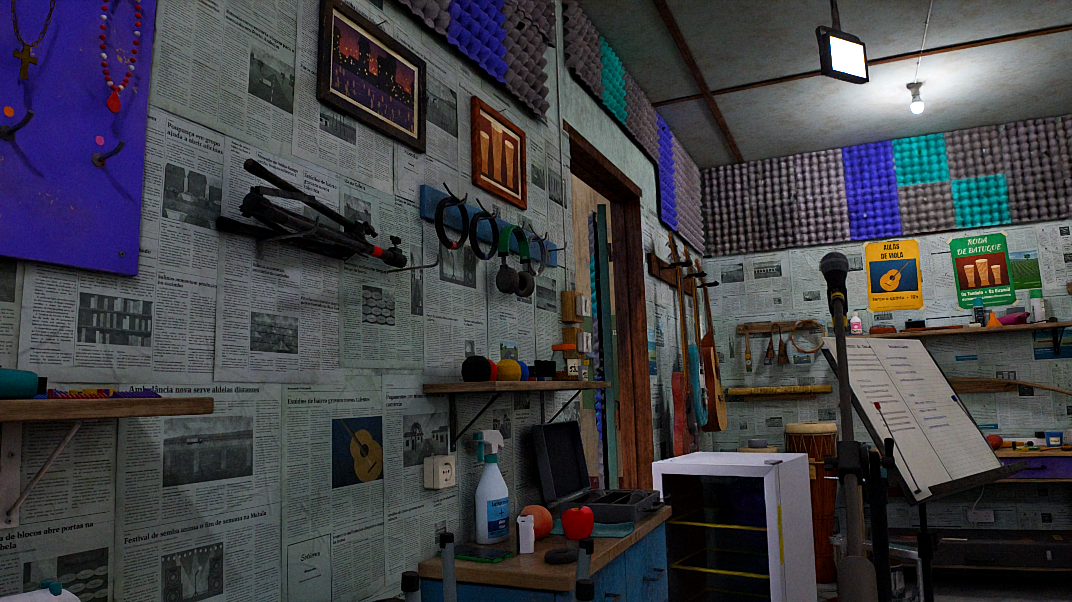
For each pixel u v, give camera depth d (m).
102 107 0.839
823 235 4.197
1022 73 3.191
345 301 1.263
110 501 0.821
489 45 1.845
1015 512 3.633
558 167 2.308
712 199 4.530
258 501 1.035
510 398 1.840
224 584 0.961
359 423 1.267
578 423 2.273
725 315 4.432
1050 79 3.256
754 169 4.426
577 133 2.517
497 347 1.796
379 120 1.381
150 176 0.911
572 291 2.214
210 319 0.985
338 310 1.244
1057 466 3.232
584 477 2.051
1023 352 3.703
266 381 1.071
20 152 0.743
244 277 1.049
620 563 1.582
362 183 1.339
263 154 1.106
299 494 1.112
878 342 1.261
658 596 1.847
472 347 1.676
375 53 1.399
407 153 1.488
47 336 0.769
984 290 3.817
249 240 1.065
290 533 1.086
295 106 1.182
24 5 0.754
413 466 1.410
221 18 1.044
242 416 1.022
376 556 1.277
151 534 0.866
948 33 2.811
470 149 1.754
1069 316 3.624
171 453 0.906
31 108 0.757
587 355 4.555
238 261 1.041
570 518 1.547
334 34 1.283
